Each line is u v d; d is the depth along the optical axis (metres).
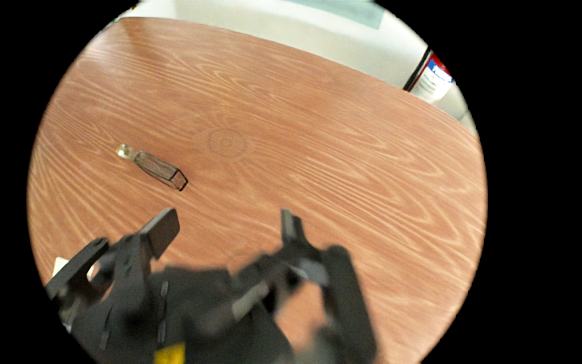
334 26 0.660
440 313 0.294
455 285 0.309
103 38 0.653
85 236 0.359
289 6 0.676
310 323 0.302
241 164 0.409
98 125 0.464
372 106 0.464
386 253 0.338
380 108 0.462
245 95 0.481
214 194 0.386
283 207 0.373
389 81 0.718
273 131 0.438
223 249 0.347
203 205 0.378
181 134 0.442
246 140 0.431
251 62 0.530
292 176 0.397
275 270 0.078
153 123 0.457
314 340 0.063
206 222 0.366
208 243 0.352
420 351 0.273
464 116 0.607
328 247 0.097
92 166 0.418
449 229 0.348
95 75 0.548
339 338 0.057
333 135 0.432
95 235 0.360
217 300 0.063
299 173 0.399
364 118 0.449
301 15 0.686
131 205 0.381
